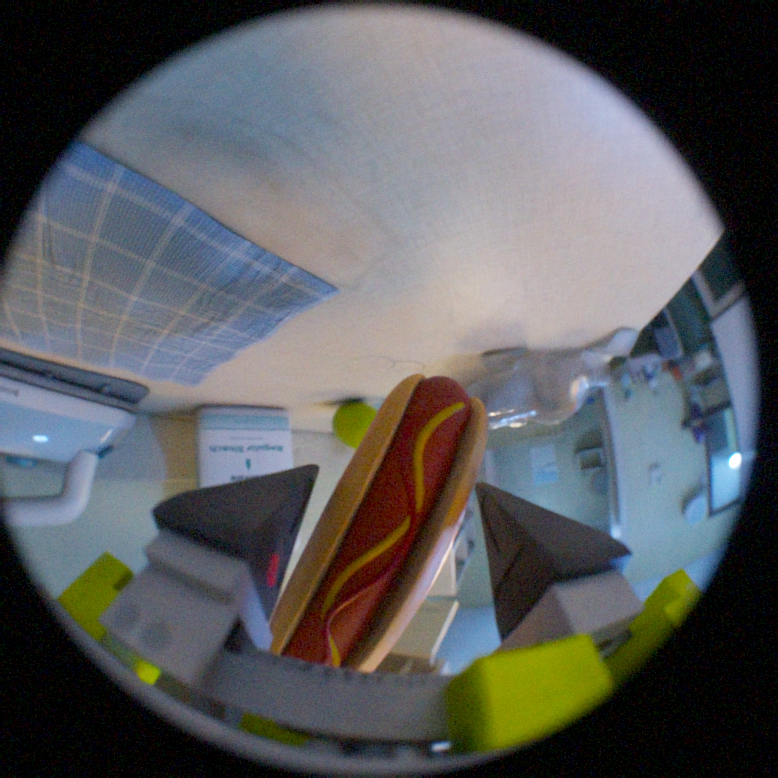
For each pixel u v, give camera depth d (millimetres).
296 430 592
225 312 127
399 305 147
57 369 123
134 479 266
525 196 73
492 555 69
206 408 294
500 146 54
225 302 119
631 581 885
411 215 85
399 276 121
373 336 183
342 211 81
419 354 225
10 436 82
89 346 118
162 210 59
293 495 71
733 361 434
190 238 74
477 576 1431
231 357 176
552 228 87
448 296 141
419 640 594
